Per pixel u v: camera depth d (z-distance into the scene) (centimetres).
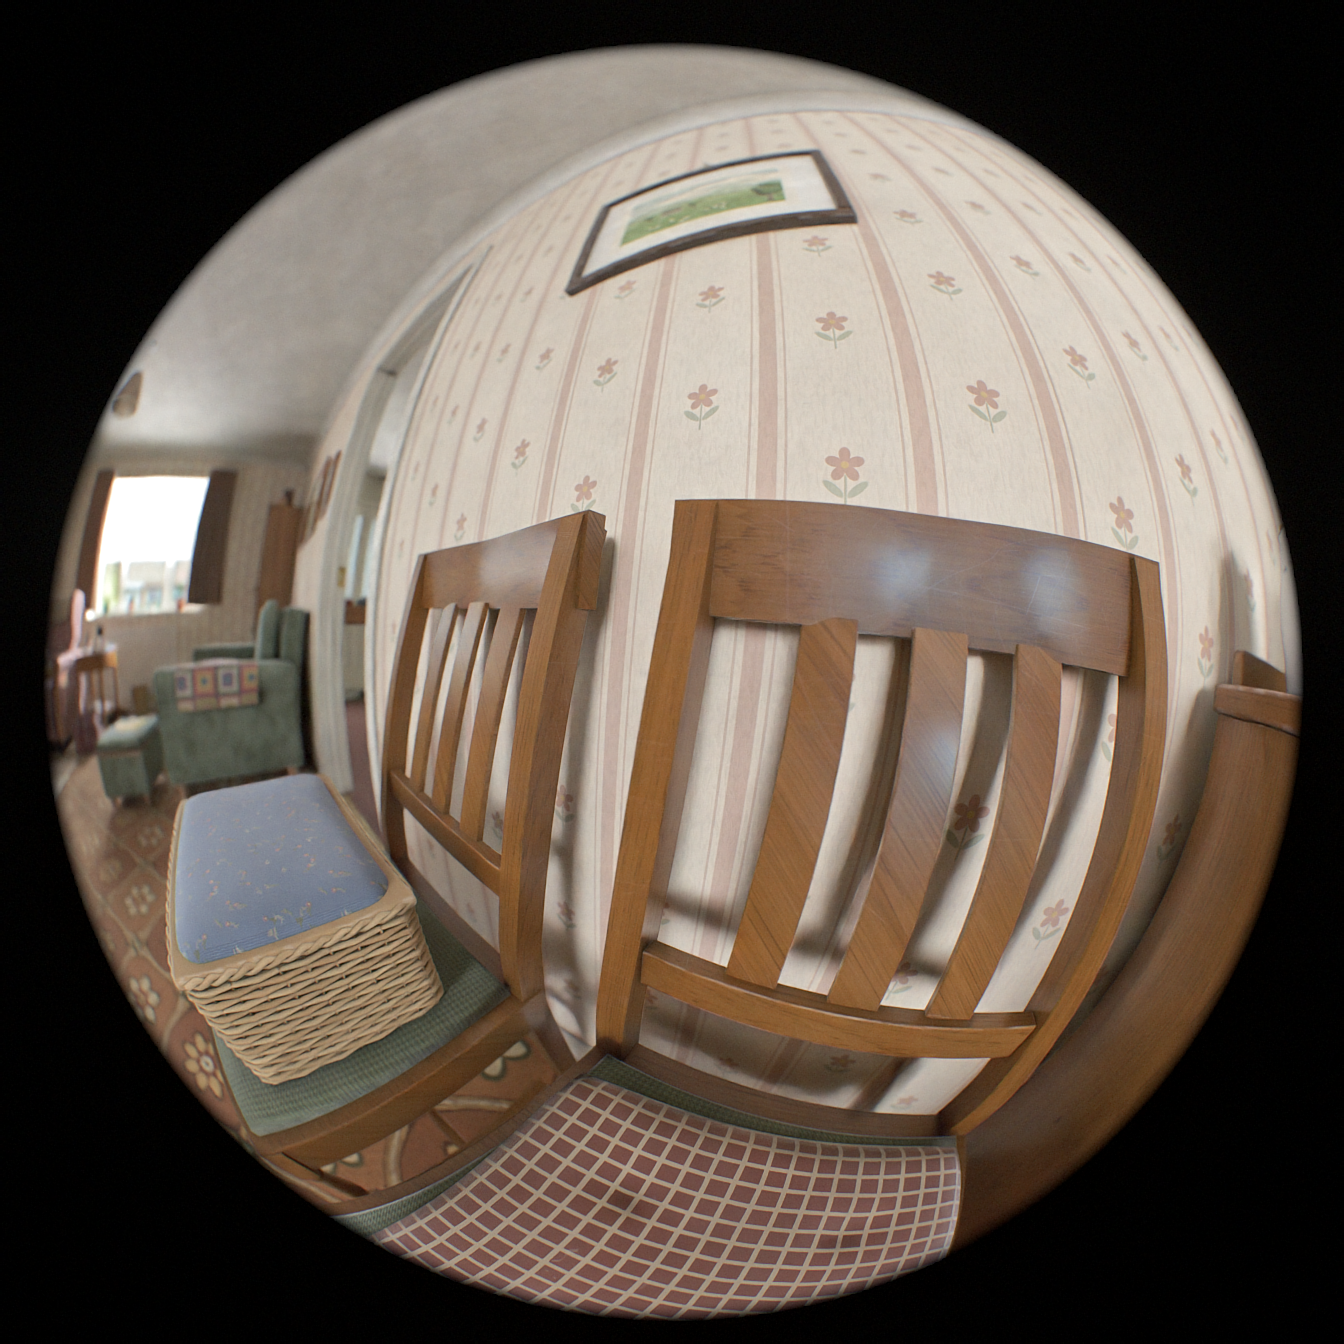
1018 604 16.6
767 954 19.9
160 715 46.7
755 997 18.7
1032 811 14.6
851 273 20.1
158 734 53.1
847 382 23.2
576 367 36.8
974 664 21.2
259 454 154.2
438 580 44.5
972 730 21.5
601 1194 6.9
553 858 42.3
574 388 37.0
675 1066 22.2
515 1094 35.2
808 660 22.6
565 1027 47.6
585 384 36.2
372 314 81.4
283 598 184.9
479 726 35.2
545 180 39.0
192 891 7.3
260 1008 6.7
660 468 32.2
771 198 20.0
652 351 31.6
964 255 12.7
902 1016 14.8
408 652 45.7
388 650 64.5
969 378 17.8
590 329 35.6
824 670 22.1
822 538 22.1
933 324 17.9
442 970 26.0
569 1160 9.3
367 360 112.1
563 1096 15.0
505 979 28.5
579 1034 45.9
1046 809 14.1
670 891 34.4
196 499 107.7
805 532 22.4
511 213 50.7
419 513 56.5
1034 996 11.3
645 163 28.0
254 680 93.0
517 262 45.9
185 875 7.8
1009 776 15.8
